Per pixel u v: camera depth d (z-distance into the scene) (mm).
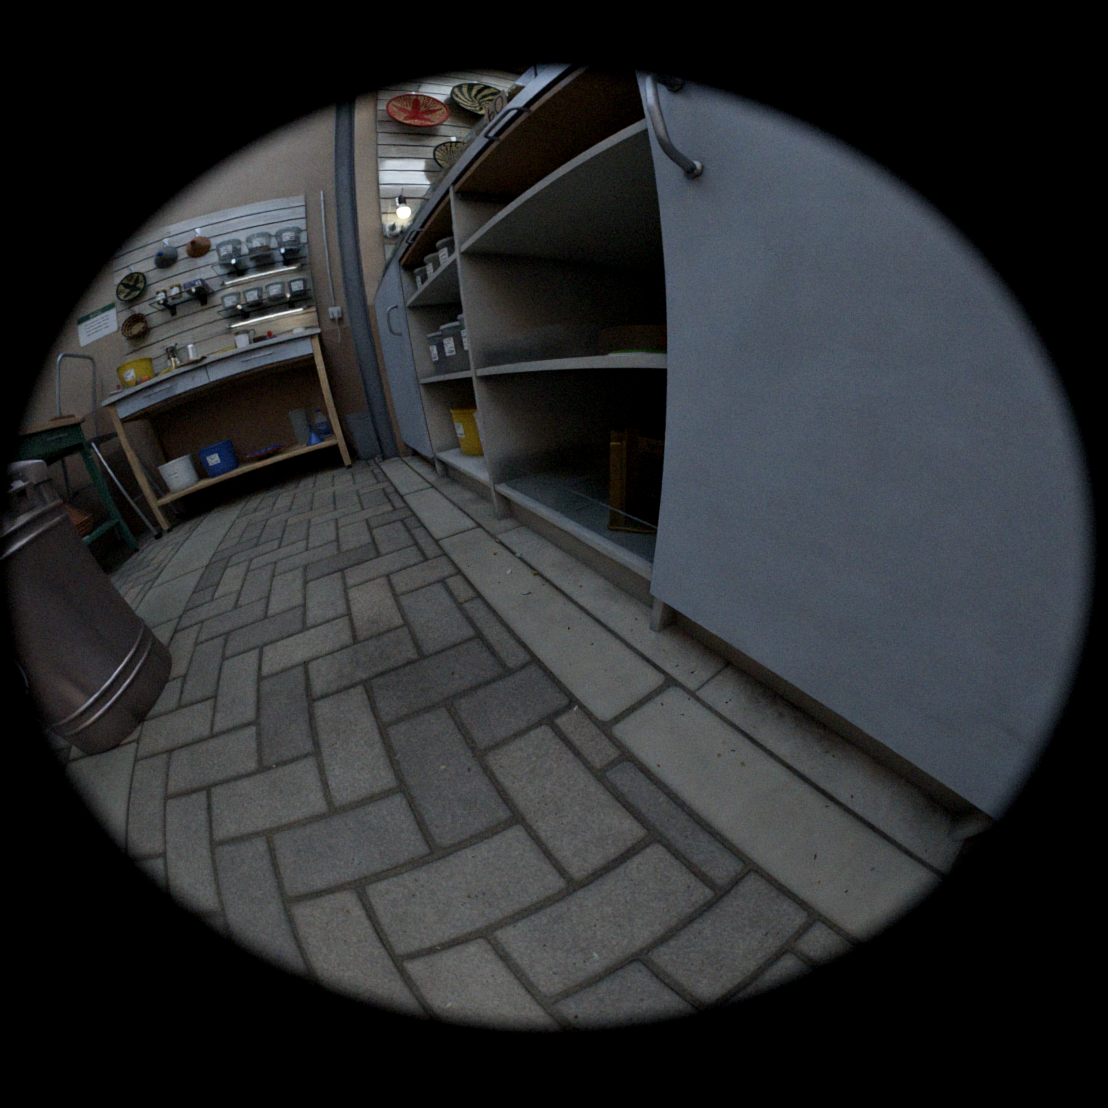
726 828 253
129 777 227
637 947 150
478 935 171
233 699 418
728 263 190
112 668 301
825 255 130
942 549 153
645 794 308
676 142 133
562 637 549
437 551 823
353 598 672
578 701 440
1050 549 79
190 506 1535
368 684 475
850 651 241
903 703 196
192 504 1539
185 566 873
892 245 89
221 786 275
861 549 212
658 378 974
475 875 232
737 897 179
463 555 798
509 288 633
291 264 1188
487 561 768
